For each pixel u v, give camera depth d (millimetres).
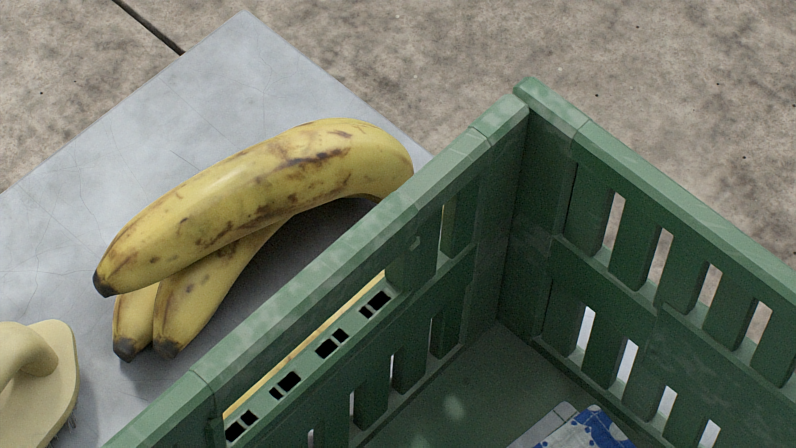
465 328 850
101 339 884
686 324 747
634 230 736
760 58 2045
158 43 2036
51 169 948
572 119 726
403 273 736
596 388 850
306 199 832
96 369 874
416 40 2047
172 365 876
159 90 983
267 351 664
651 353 785
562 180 750
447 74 2017
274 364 678
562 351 856
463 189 732
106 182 944
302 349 794
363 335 739
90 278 906
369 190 858
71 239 921
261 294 903
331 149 833
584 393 859
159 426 636
